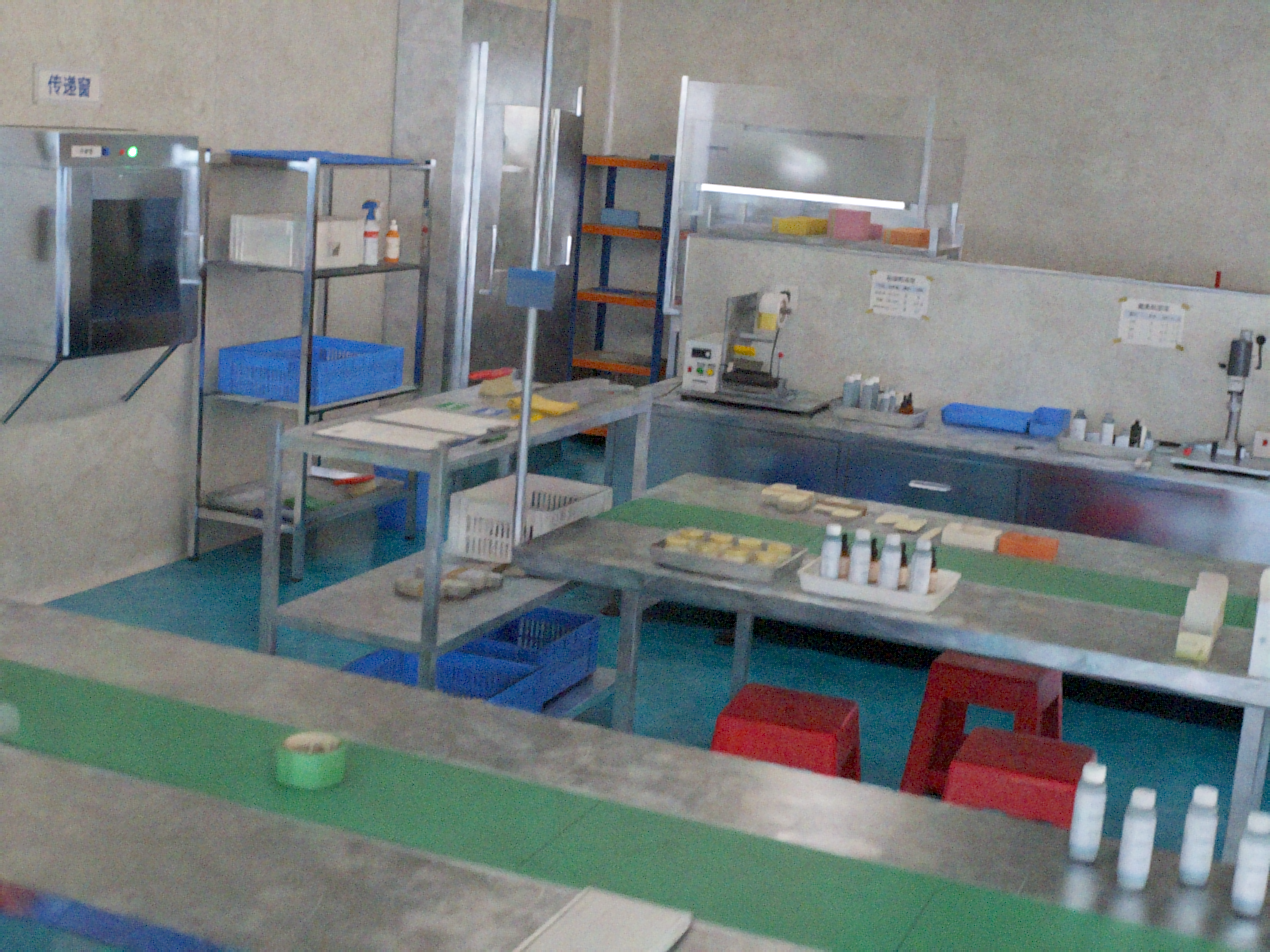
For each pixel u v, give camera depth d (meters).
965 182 8.997
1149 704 5.846
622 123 9.653
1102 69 8.659
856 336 6.555
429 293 7.721
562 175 8.485
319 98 7.115
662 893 2.315
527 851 2.412
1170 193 8.629
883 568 3.840
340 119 7.277
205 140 6.481
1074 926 2.315
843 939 2.225
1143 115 8.620
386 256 6.952
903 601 3.783
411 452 4.098
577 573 3.999
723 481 4.965
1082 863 2.525
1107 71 8.652
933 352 6.454
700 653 6.011
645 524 4.367
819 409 6.283
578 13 9.162
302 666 3.107
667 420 6.147
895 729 5.405
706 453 6.110
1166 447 6.064
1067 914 2.349
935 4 8.916
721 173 8.744
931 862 2.487
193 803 2.487
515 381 5.250
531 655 4.870
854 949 2.201
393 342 7.828
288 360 6.472
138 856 2.306
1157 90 8.578
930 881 2.418
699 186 8.845
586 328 9.849
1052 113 8.782
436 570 4.062
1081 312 6.231
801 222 6.710
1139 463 5.614
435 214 7.649
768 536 4.344
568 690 5.082
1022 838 2.598
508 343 8.225
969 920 2.308
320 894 2.239
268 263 6.402
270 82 6.795
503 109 7.835
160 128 6.238
